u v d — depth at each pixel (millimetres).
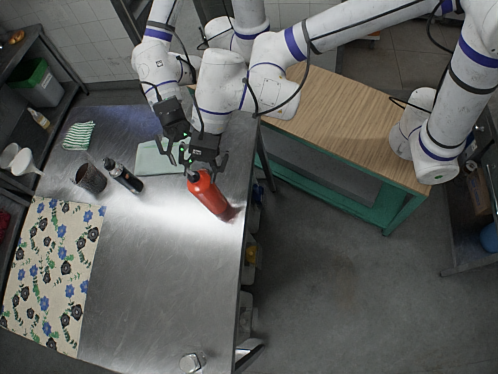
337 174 1736
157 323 756
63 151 1068
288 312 1555
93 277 811
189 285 825
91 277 811
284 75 736
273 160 1881
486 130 1212
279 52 726
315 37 670
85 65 2141
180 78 810
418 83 2449
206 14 2070
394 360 1399
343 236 1793
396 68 2537
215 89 632
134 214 938
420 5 588
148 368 679
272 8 1761
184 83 854
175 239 899
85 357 668
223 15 2056
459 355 1385
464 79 605
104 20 1754
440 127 784
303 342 1466
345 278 1659
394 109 1354
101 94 2417
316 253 1739
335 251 1745
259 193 1487
